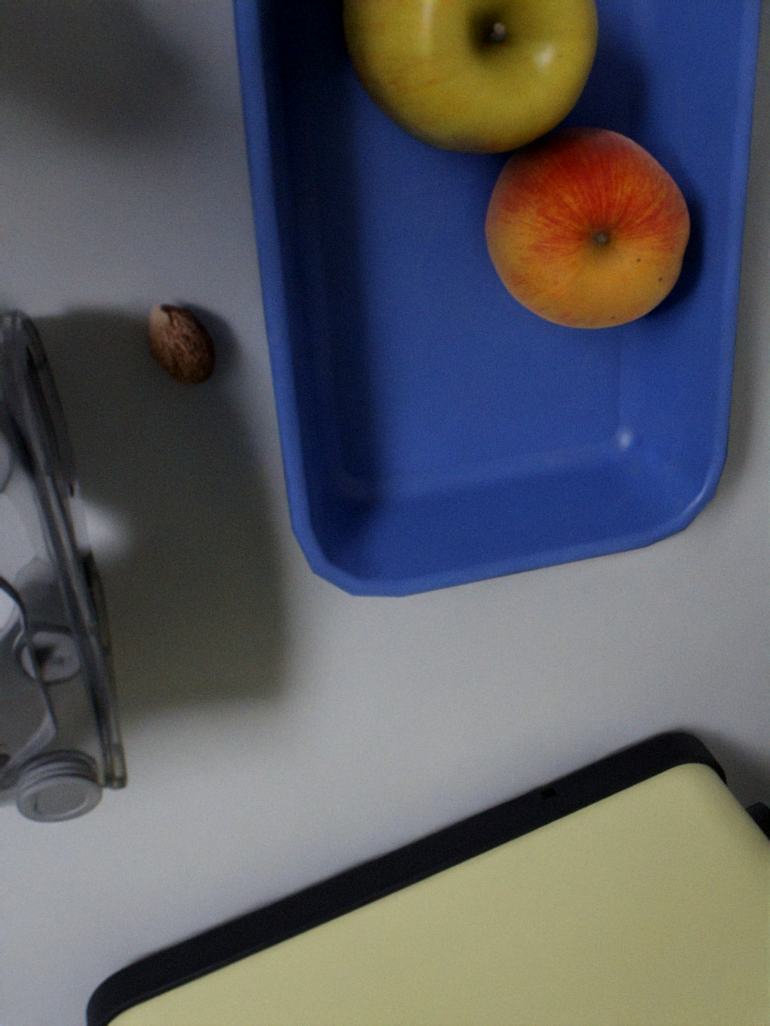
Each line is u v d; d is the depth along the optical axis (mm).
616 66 404
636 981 456
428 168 388
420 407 429
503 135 333
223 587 424
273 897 505
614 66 403
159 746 440
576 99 342
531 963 466
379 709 487
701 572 545
